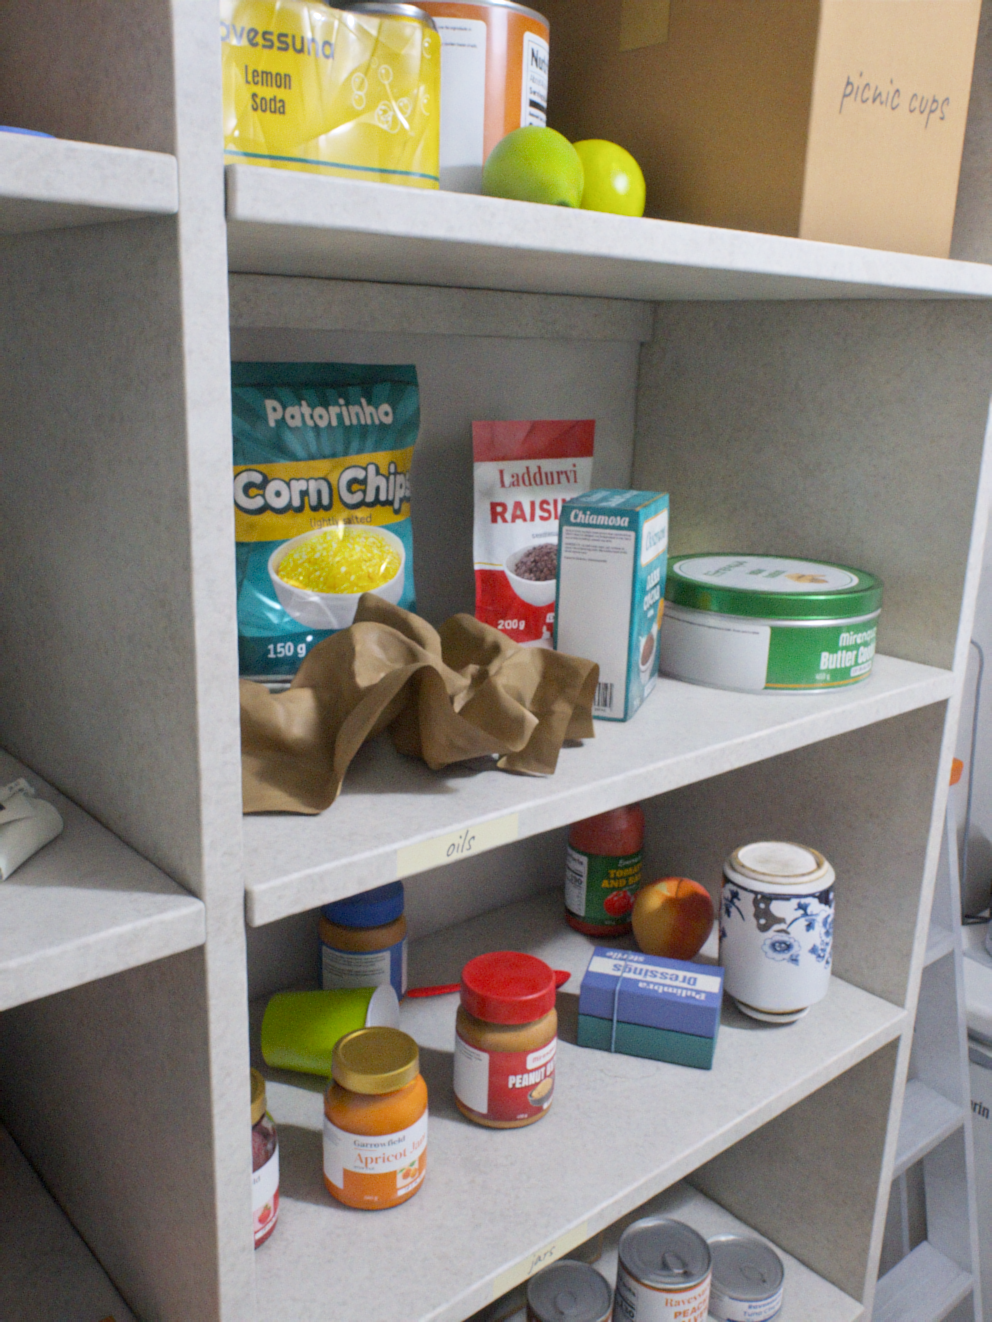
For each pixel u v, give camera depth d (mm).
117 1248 718
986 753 1930
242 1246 608
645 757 750
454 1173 837
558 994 1072
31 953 492
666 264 653
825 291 884
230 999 567
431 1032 1007
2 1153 842
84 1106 725
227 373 493
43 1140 804
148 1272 682
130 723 578
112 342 528
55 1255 751
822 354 1029
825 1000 1076
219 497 504
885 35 790
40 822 586
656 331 1166
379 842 611
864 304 992
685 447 1161
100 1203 730
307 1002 930
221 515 506
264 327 891
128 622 561
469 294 1009
